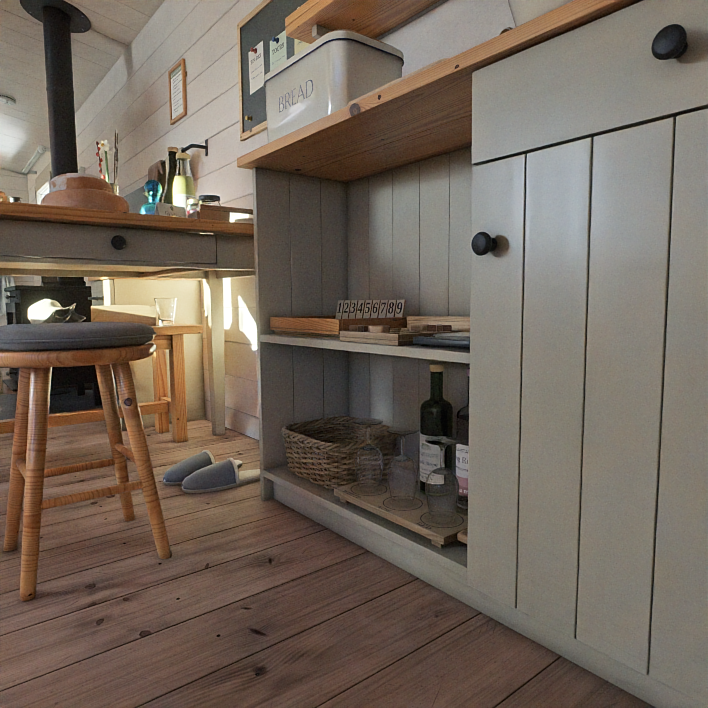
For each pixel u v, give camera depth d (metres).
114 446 1.263
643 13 0.609
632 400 0.650
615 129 0.649
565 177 0.697
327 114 1.141
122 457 1.279
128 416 1.099
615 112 0.642
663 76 0.598
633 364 0.646
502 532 0.815
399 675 0.771
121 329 1.036
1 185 5.794
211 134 2.242
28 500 0.982
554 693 0.731
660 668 0.645
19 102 3.952
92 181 1.305
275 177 1.403
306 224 1.473
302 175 1.454
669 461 0.621
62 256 1.240
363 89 1.141
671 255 0.605
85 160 3.895
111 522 1.320
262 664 0.796
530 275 0.747
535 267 0.740
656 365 0.626
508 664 0.792
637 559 0.658
